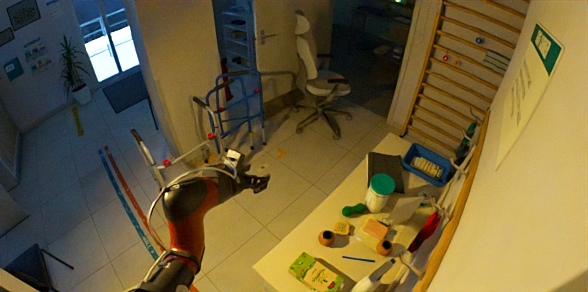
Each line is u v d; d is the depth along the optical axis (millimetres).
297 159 2509
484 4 1514
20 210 1705
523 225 208
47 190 2093
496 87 1718
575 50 196
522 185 268
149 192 2177
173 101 1938
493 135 658
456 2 1689
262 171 2394
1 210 1509
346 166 2434
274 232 1918
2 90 2336
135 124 2963
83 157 2503
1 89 2315
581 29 178
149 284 370
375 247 989
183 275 444
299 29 2142
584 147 135
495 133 638
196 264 512
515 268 173
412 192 1199
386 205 1148
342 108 3168
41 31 2512
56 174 2279
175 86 1886
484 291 207
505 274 186
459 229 503
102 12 3211
